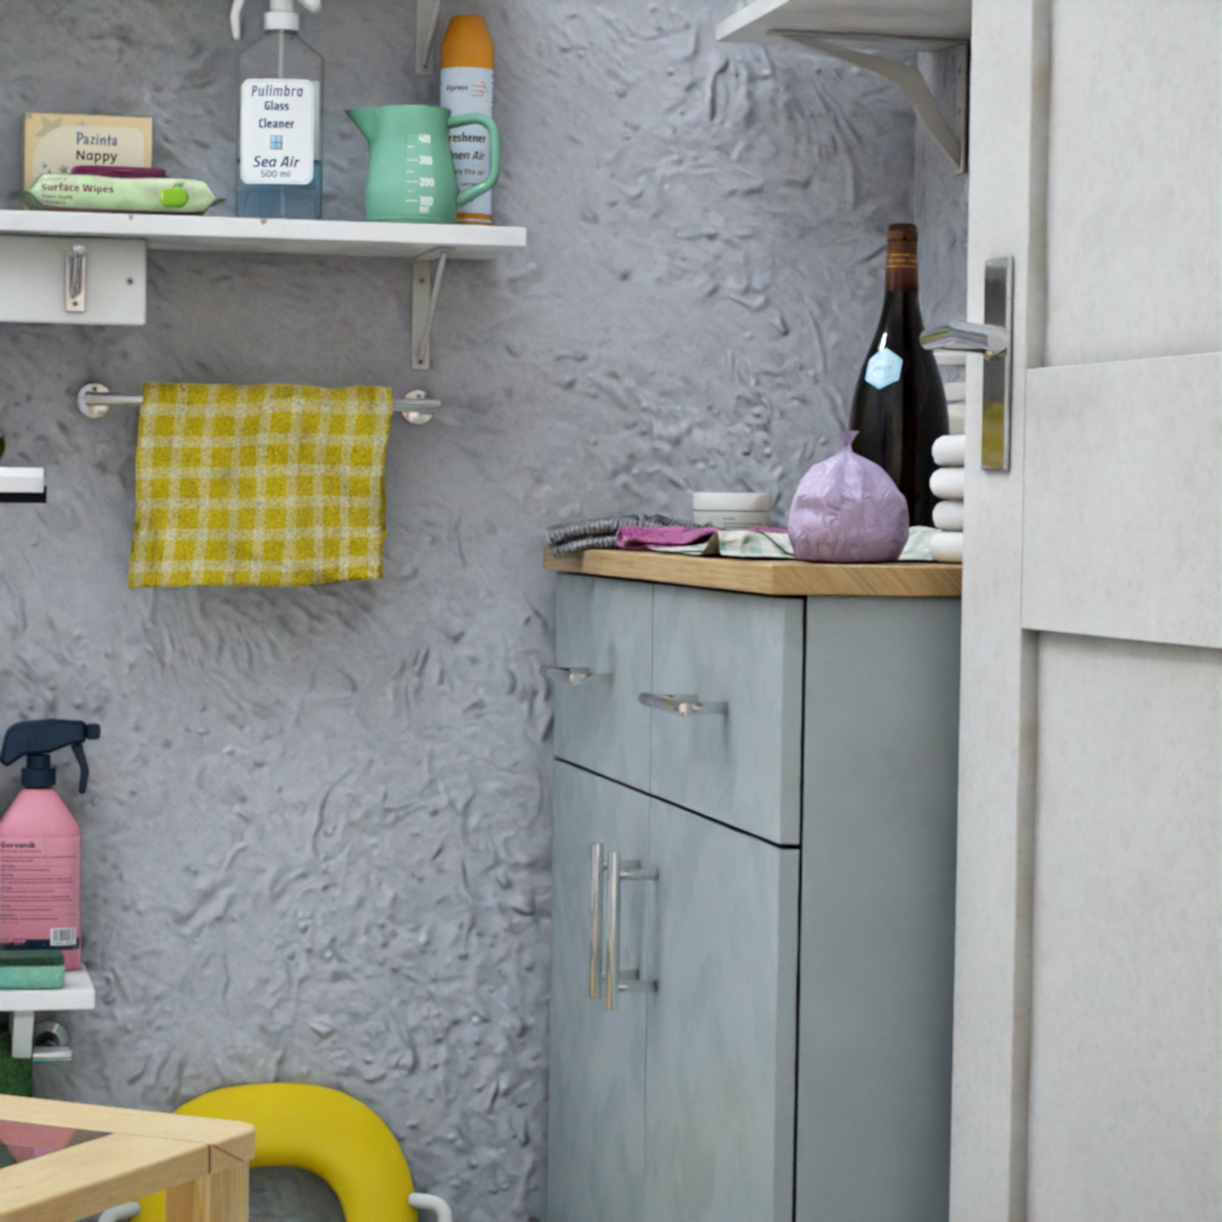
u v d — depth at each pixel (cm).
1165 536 197.9
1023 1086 220.4
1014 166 220.3
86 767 300.2
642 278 315.9
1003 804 221.6
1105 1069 208.8
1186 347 198.2
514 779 314.8
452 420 312.1
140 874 306.9
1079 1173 212.5
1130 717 205.6
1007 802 220.9
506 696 314.3
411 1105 313.6
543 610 314.8
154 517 298.3
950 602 233.8
